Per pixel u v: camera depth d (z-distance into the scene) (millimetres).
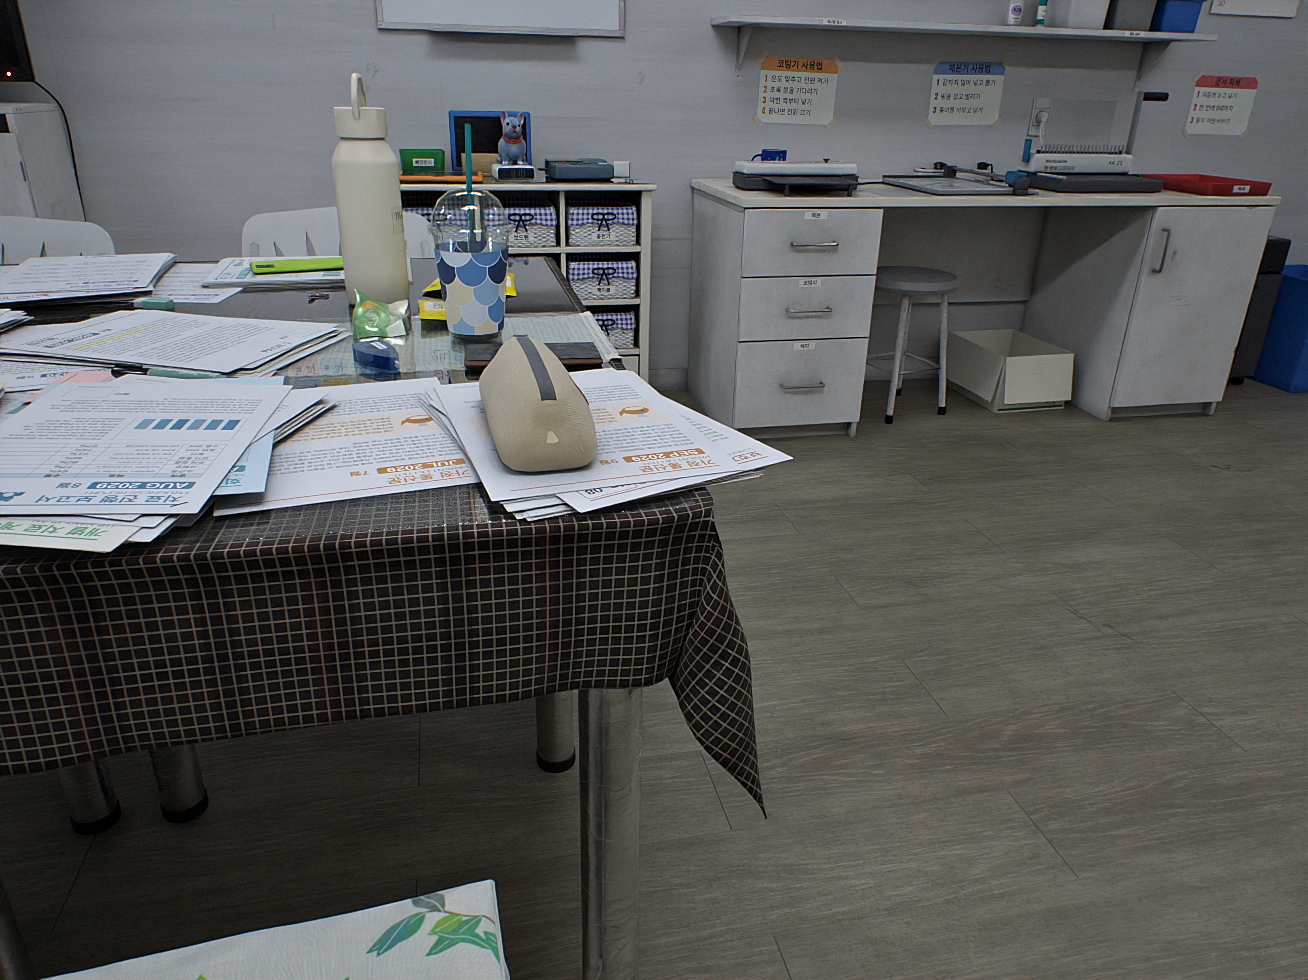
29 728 654
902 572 2138
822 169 2774
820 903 1263
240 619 658
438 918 653
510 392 749
